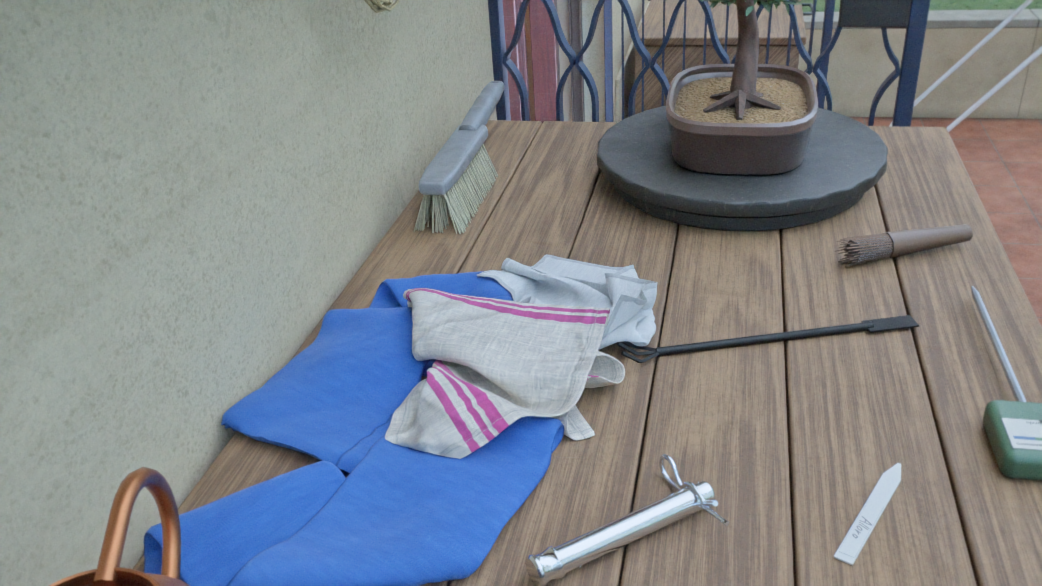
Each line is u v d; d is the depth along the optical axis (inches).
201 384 25.86
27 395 19.43
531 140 45.59
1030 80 131.05
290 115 30.09
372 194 37.31
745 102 36.98
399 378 27.75
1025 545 21.23
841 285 31.66
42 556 20.15
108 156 21.49
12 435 19.09
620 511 22.94
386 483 23.56
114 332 22.06
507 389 26.17
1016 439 23.04
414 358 28.14
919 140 42.30
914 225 35.14
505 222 37.56
